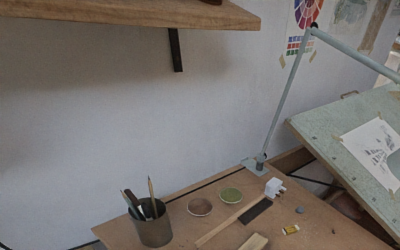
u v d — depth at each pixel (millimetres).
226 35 596
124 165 595
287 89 640
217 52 603
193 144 716
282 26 708
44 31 386
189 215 695
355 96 1112
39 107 428
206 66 603
